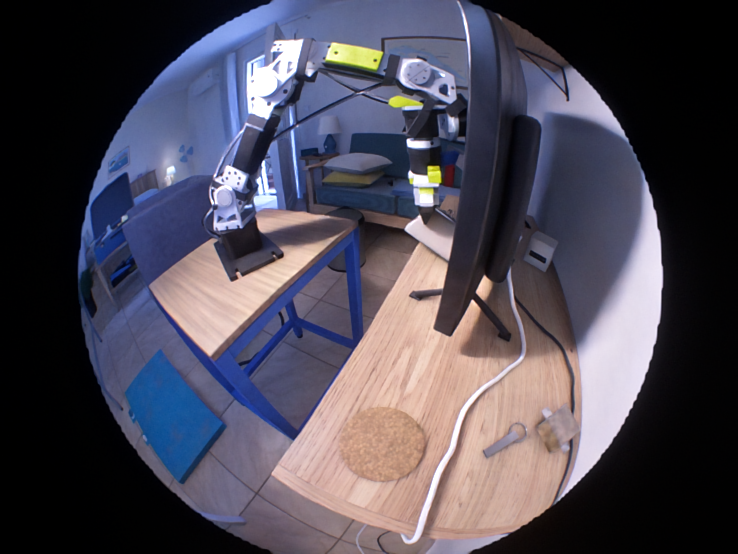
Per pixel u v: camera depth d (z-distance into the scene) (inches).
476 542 6.04
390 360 12.20
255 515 15.58
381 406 10.06
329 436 8.77
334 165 63.10
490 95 4.73
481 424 8.78
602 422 5.06
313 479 7.00
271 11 32.99
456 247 8.38
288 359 39.13
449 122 12.17
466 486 6.37
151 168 97.40
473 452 7.70
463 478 6.73
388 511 5.82
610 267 9.10
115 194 42.66
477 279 11.27
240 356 38.77
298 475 7.07
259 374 36.09
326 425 9.21
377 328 14.04
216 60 68.71
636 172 4.36
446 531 4.54
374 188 64.31
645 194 3.87
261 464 23.25
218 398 31.01
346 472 7.38
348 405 10.10
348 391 10.72
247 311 13.55
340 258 57.28
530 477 5.74
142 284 56.15
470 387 10.52
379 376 11.42
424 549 11.45
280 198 78.56
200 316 12.97
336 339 36.76
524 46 9.83
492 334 13.21
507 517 4.16
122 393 23.47
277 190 76.51
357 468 7.42
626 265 7.14
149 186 100.49
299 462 7.60
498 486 5.95
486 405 9.56
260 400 15.44
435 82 10.26
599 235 10.88
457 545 7.80
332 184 66.16
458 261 8.62
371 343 13.15
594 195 11.48
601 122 7.19
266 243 19.69
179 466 16.98
